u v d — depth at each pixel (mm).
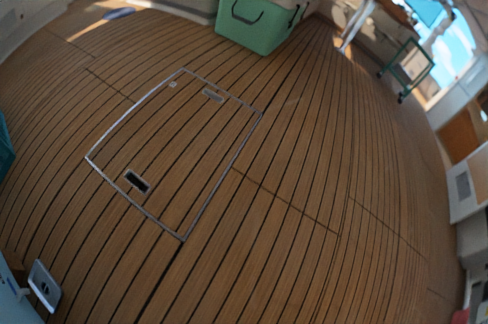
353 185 699
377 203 706
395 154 970
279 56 979
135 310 312
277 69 898
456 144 1806
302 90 878
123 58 639
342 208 628
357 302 471
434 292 592
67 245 310
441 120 1836
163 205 458
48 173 357
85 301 266
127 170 463
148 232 413
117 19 777
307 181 630
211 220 479
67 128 437
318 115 824
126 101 554
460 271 848
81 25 682
